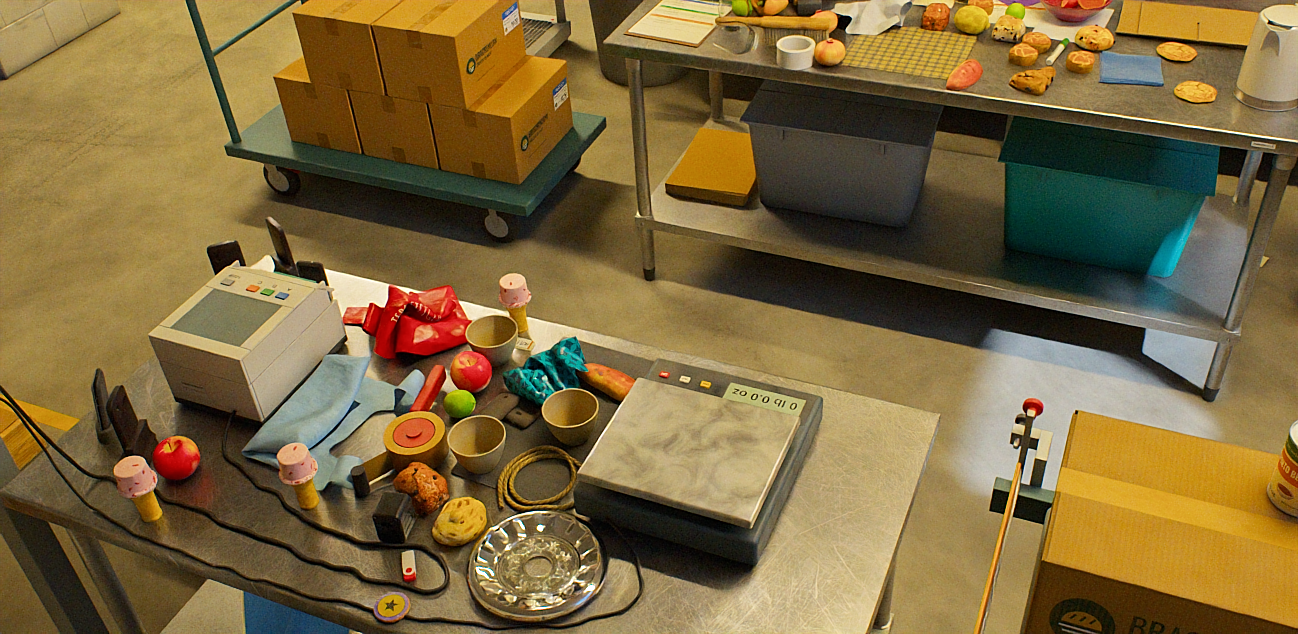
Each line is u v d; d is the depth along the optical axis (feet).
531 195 12.590
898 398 10.880
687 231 11.828
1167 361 11.080
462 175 12.982
